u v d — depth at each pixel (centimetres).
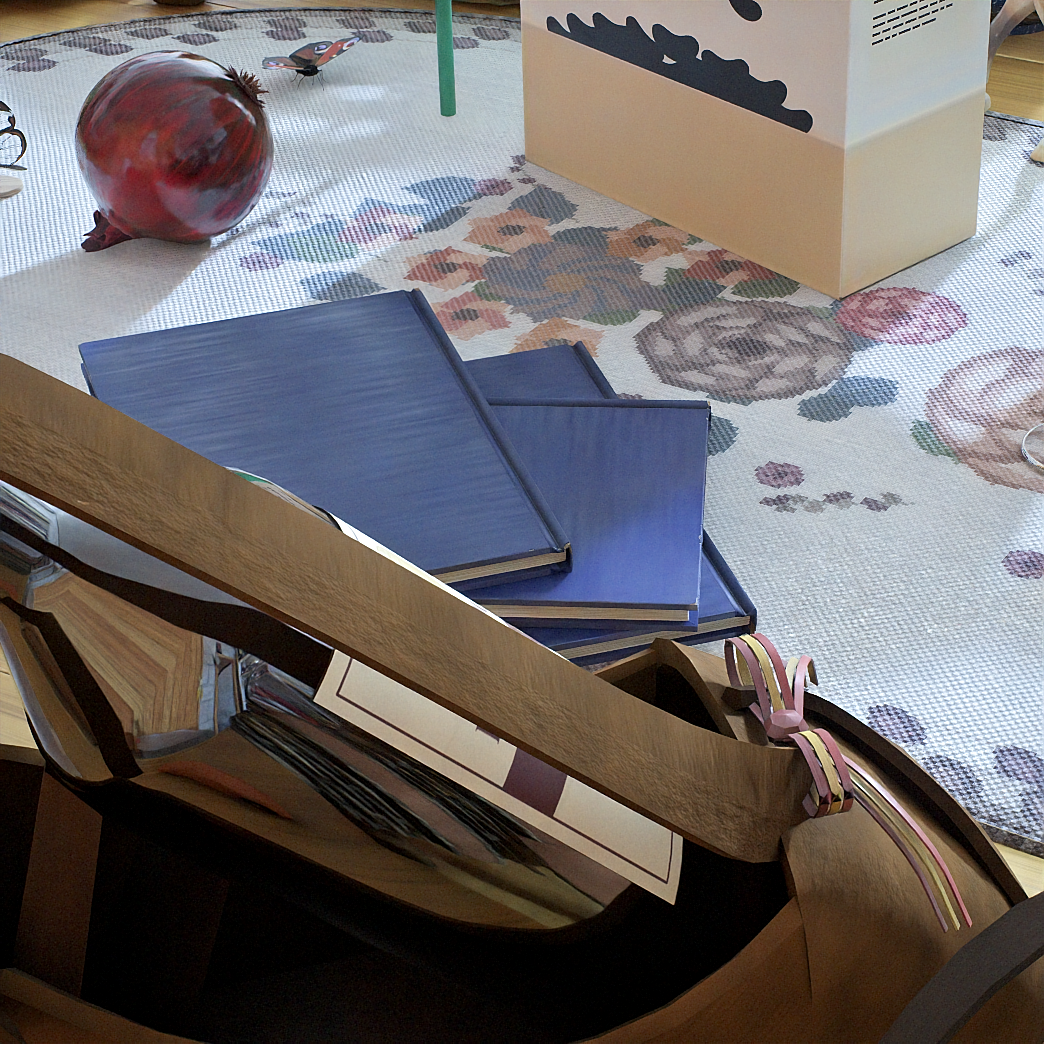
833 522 92.5
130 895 66.2
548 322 105.5
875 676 84.7
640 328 104.9
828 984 60.9
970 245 110.1
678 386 100.9
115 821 57.2
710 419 96.0
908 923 62.1
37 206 116.0
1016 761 80.8
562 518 89.3
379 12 134.5
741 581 89.6
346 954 71.4
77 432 49.0
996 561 90.1
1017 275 107.8
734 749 59.5
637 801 56.4
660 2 107.7
